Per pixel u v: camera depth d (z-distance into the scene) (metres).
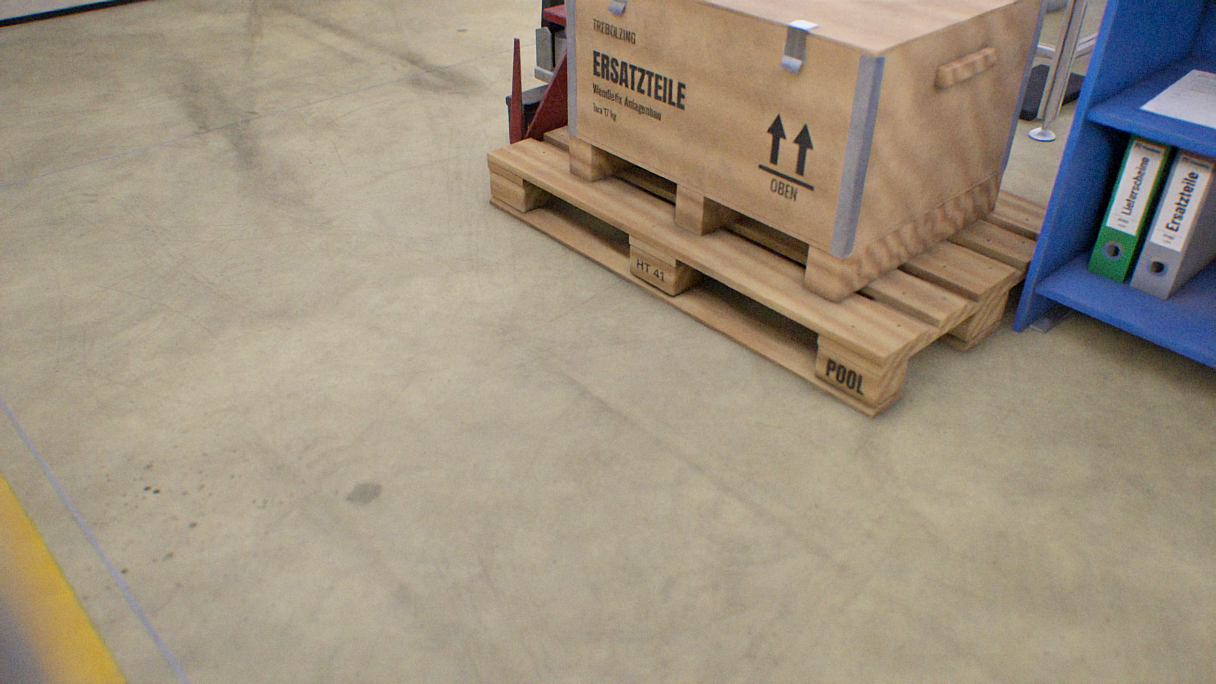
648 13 2.012
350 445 1.793
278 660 1.408
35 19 3.808
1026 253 2.108
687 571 1.553
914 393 1.937
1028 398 1.927
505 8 4.035
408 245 2.404
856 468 1.755
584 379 1.964
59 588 1.511
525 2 4.108
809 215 1.897
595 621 1.471
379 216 2.527
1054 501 1.691
